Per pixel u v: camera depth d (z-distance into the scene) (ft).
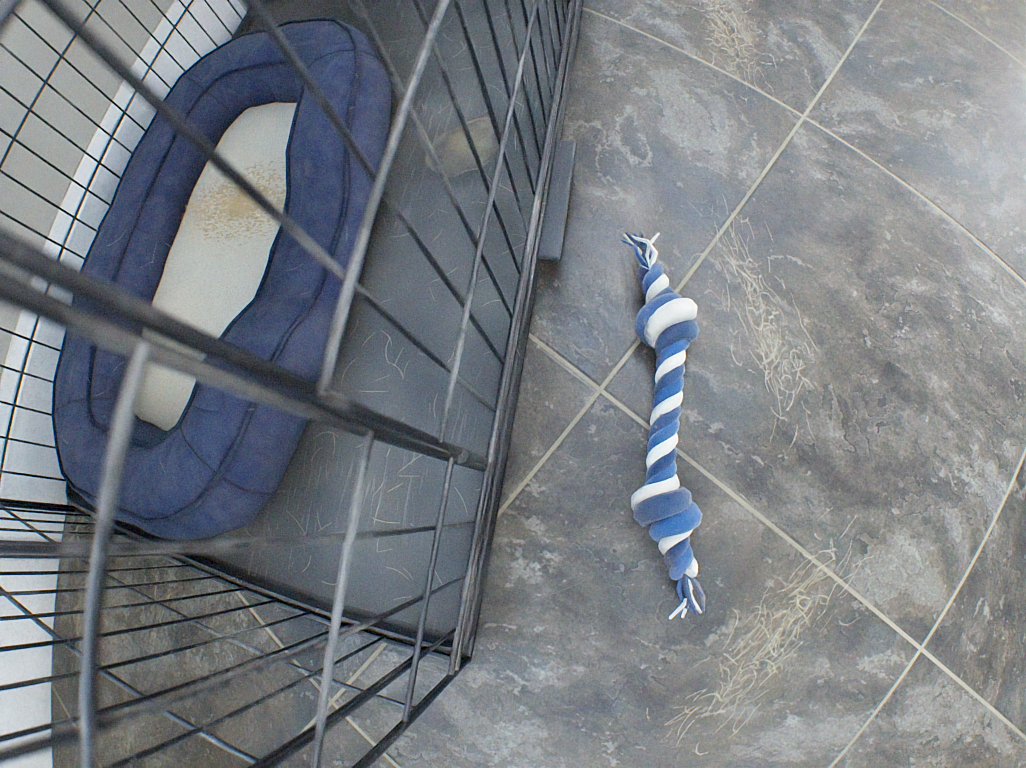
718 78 1.801
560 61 1.661
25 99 1.420
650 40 1.905
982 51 1.628
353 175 1.644
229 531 1.529
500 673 1.415
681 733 1.272
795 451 1.425
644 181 1.737
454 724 1.393
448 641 1.406
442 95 1.946
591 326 1.639
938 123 1.587
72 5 1.474
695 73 1.824
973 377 1.349
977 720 1.055
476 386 1.608
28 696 1.521
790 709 1.226
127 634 1.656
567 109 1.874
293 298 1.556
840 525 1.341
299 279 1.592
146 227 1.713
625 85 1.861
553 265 1.715
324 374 0.539
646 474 1.400
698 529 1.425
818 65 1.744
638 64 1.879
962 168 1.524
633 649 1.368
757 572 1.359
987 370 1.342
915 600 1.227
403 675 1.459
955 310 1.414
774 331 1.526
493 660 1.429
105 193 1.912
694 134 1.752
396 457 1.596
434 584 1.475
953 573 1.217
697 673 1.314
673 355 1.437
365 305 1.753
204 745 1.488
